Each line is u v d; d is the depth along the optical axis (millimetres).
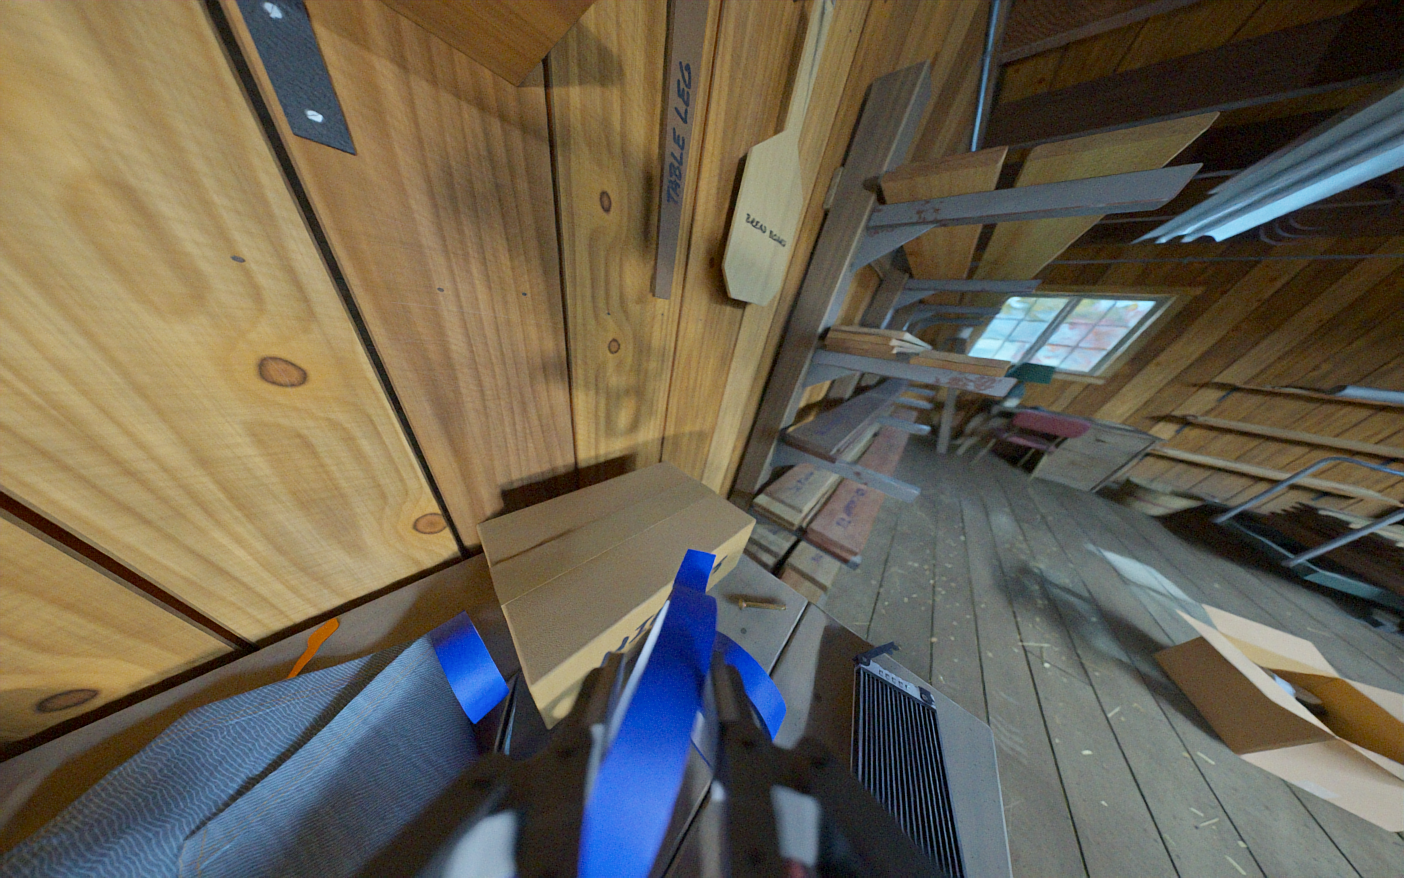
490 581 341
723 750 80
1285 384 1969
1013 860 564
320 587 282
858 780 69
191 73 141
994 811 217
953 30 656
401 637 276
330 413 230
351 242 198
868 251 608
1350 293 1761
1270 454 2077
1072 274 2413
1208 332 2096
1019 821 613
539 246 279
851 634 334
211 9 146
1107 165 376
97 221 141
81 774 184
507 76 209
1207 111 1036
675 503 364
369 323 222
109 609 199
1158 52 1026
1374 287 1715
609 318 371
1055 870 559
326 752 198
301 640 265
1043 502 2059
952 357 534
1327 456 1948
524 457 378
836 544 791
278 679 238
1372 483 1879
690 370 550
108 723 205
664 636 111
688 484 410
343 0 158
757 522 1074
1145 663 988
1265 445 2079
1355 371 1815
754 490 982
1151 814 647
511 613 213
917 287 1121
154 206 149
